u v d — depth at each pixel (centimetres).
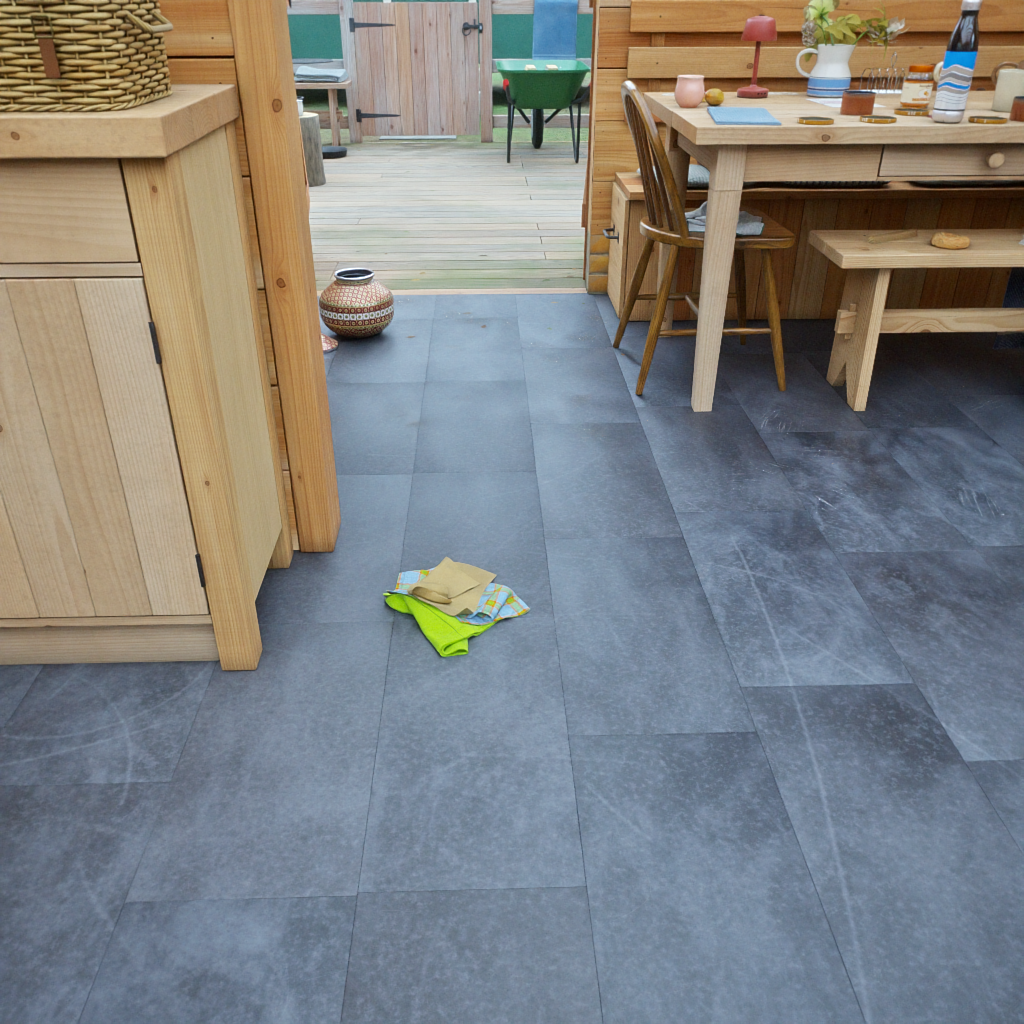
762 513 210.1
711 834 130.8
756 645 168.2
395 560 193.1
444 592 177.1
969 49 213.5
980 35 318.3
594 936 116.8
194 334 131.9
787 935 116.9
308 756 144.1
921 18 311.7
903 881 123.9
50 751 145.1
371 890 122.8
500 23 868.7
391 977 112.0
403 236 442.0
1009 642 168.9
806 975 112.2
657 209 258.2
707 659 164.7
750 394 271.1
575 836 130.5
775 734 148.2
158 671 162.0
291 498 189.9
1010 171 230.5
